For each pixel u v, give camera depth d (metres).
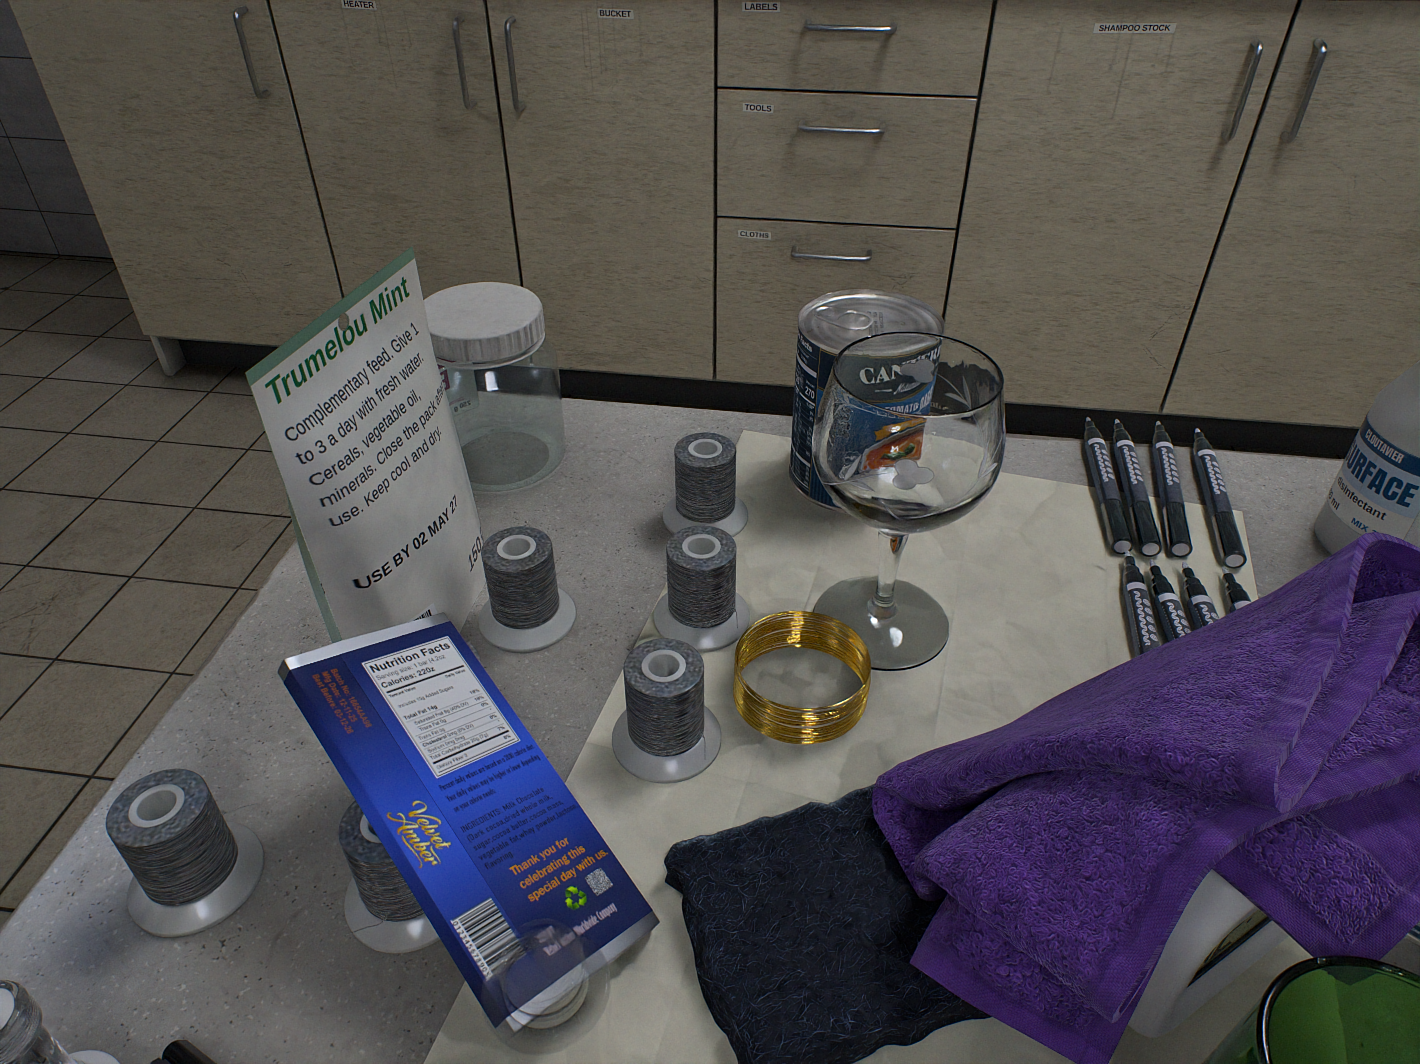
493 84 1.803
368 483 0.466
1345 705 0.346
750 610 0.565
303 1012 0.390
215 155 1.972
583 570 0.593
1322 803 0.324
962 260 1.868
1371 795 0.340
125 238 2.121
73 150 2.014
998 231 1.824
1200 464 0.658
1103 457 0.659
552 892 0.392
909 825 0.420
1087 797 0.350
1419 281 1.768
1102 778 0.352
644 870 0.437
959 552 0.604
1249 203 1.729
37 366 2.392
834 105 1.733
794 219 1.869
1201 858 0.315
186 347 2.373
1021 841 0.355
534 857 0.399
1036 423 2.146
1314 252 1.764
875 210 1.835
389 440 0.480
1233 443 2.104
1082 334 1.922
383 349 0.482
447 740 0.415
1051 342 1.941
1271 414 1.964
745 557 0.601
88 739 1.511
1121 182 1.740
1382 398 0.555
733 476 0.603
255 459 2.087
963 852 0.363
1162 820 0.328
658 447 0.695
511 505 0.643
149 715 1.547
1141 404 1.993
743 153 1.808
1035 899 0.343
